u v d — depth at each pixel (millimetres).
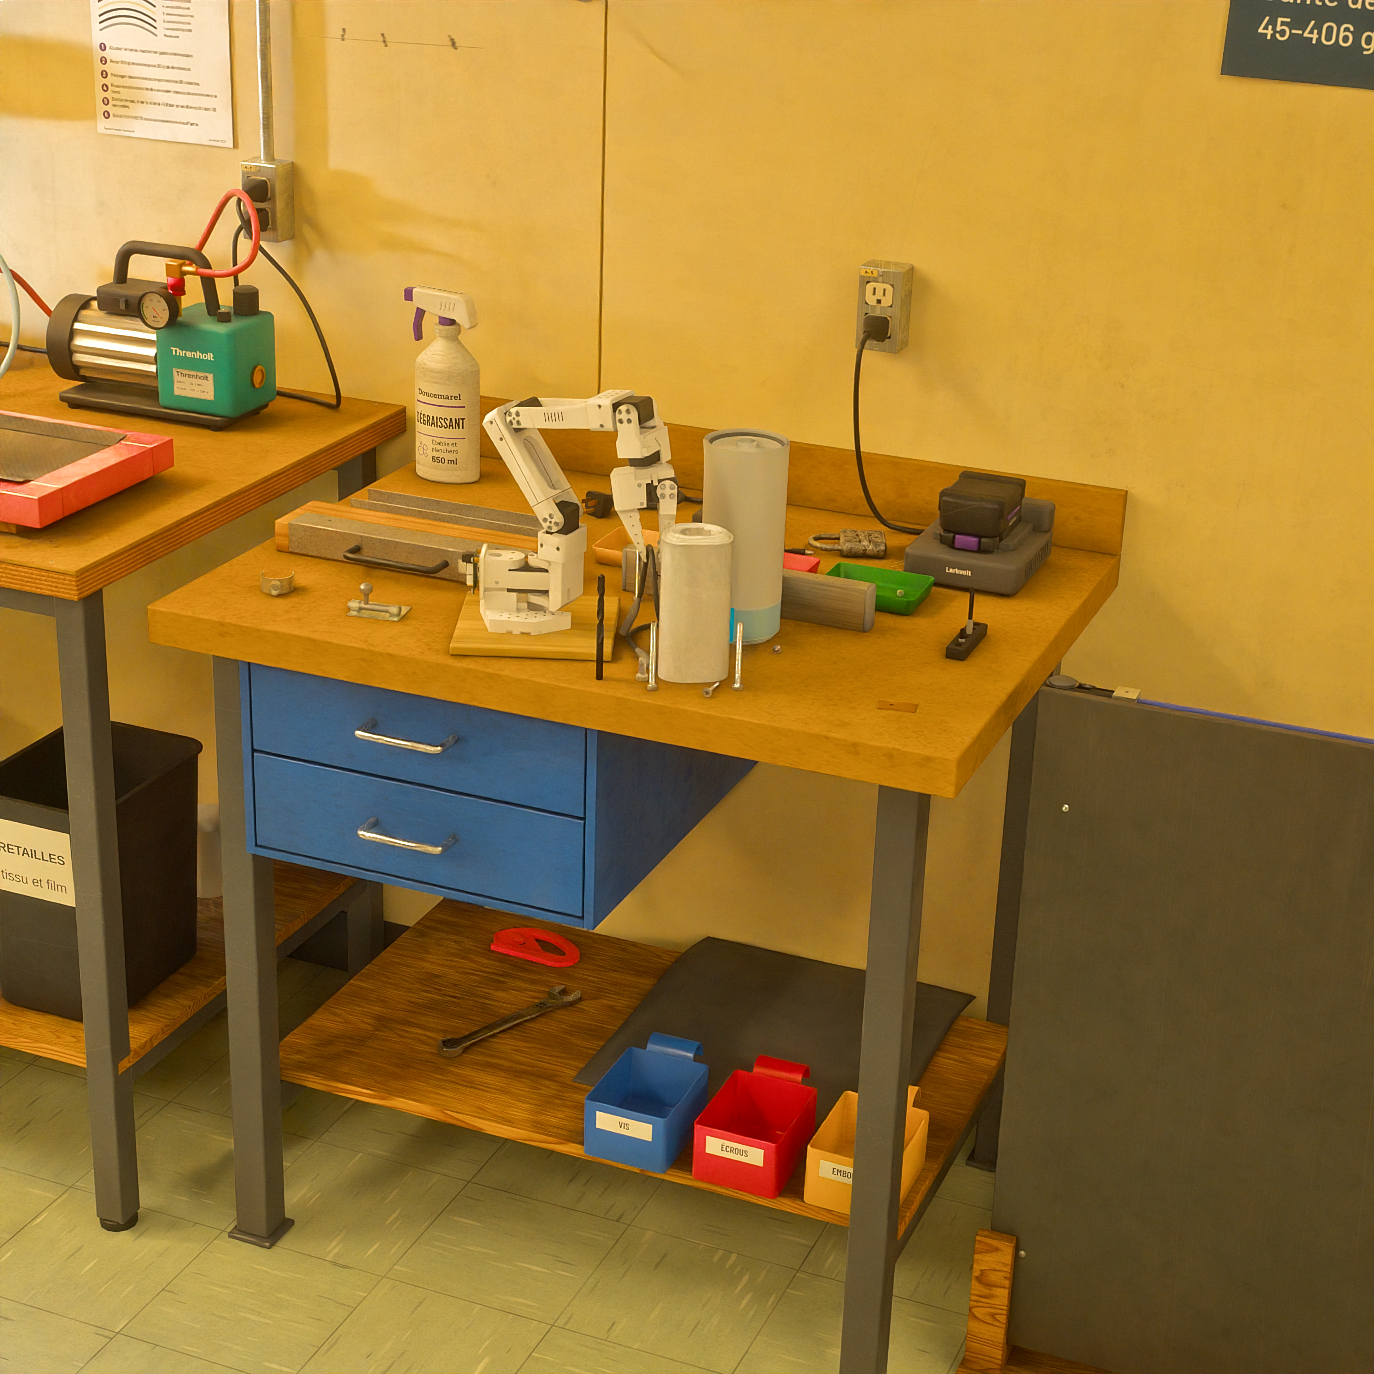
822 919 3387
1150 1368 2799
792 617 2772
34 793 3159
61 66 3390
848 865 3342
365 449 3265
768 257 3089
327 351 3249
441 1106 2983
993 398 3038
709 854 3421
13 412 3065
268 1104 3020
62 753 3204
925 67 2931
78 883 2923
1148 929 2606
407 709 2699
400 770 2730
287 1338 2911
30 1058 3474
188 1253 3060
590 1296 3005
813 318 3093
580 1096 3014
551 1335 2932
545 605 2686
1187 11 2794
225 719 2825
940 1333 2960
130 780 3238
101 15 3335
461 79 3167
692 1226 3148
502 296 3250
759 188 3062
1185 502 2990
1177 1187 2703
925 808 2547
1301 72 2765
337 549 2897
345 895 3510
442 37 3157
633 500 2577
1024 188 2935
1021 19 2868
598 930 3537
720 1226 3150
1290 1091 2609
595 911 2700
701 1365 2889
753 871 3403
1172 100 2834
